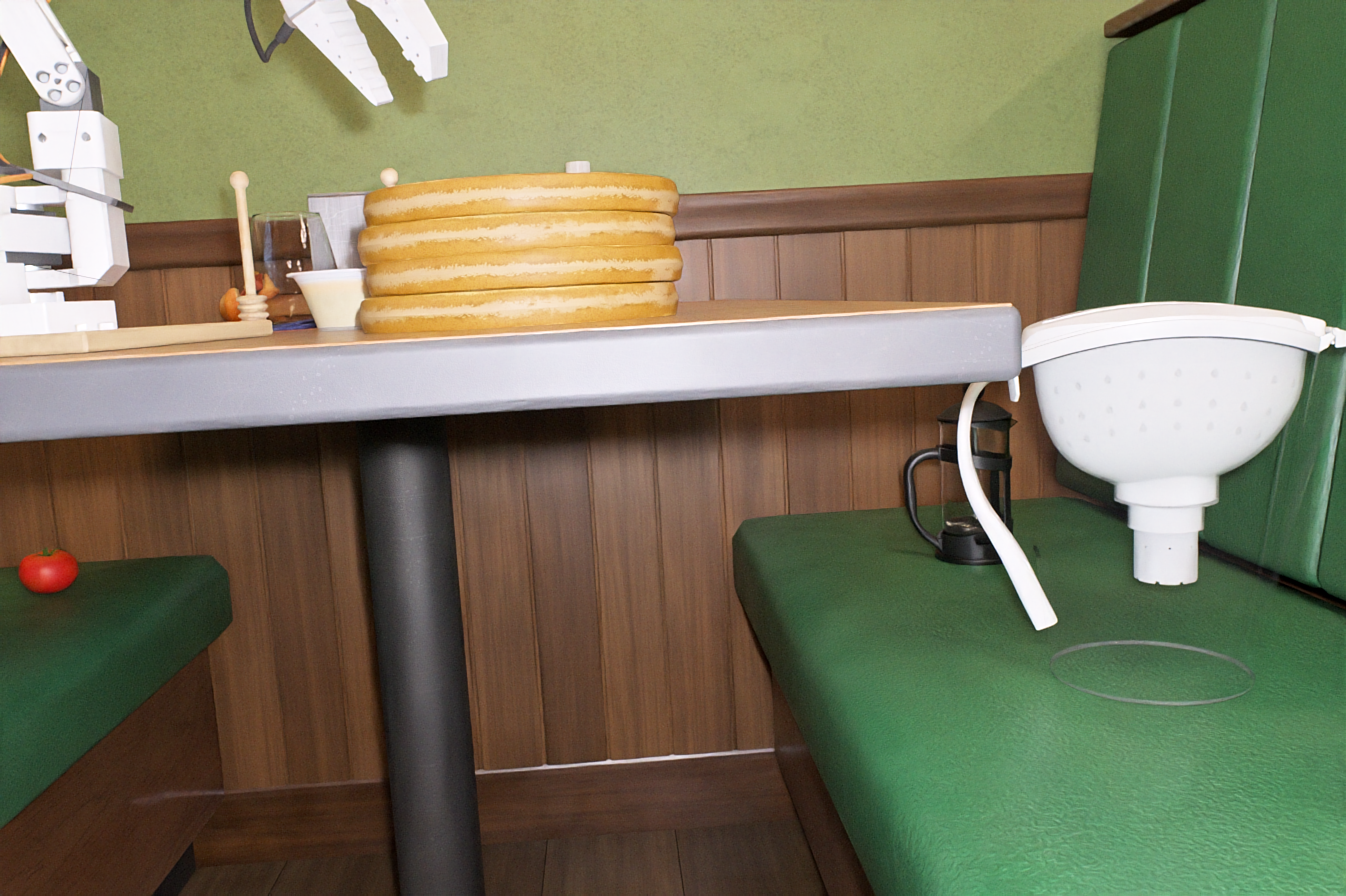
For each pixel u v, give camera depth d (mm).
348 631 1539
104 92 1433
